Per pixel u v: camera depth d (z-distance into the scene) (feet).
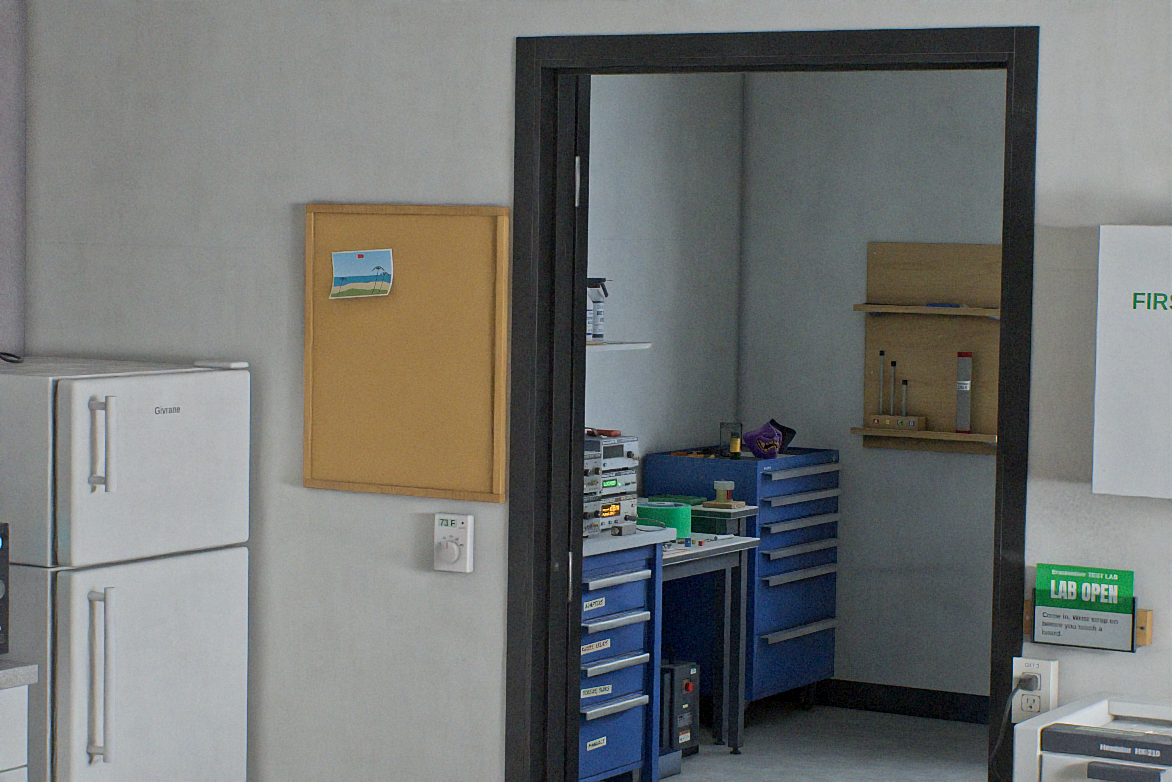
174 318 19.579
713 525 30.964
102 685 17.965
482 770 18.427
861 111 33.055
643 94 31.755
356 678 18.919
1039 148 16.224
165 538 18.436
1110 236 15.515
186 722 18.718
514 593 18.211
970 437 32.116
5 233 20.067
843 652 33.515
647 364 32.135
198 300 19.462
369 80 18.630
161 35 19.518
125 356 19.823
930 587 32.890
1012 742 16.468
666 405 32.565
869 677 33.354
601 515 26.720
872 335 33.079
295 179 18.982
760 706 33.532
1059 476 16.257
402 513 18.659
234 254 19.280
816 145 33.379
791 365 33.690
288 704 19.226
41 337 20.219
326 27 18.789
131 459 18.102
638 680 27.574
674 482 31.889
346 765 18.996
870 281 33.059
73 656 17.733
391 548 18.719
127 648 18.159
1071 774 14.694
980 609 32.577
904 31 16.606
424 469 18.506
